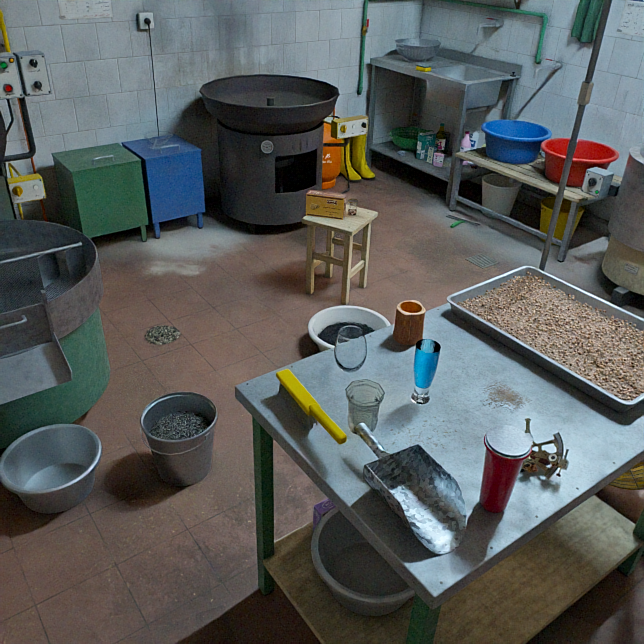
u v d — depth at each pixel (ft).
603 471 4.434
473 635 5.528
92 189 11.961
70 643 5.979
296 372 5.277
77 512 7.269
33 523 7.121
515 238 13.915
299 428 4.705
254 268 12.367
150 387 9.202
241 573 6.668
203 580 6.584
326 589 5.860
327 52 15.418
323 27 15.041
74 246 8.237
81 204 11.970
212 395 9.095
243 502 7.469
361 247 11.463
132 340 10.185
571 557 6.240
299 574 5.983
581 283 12.273
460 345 5.687
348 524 6.185
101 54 12.456
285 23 14.427
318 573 5.530
